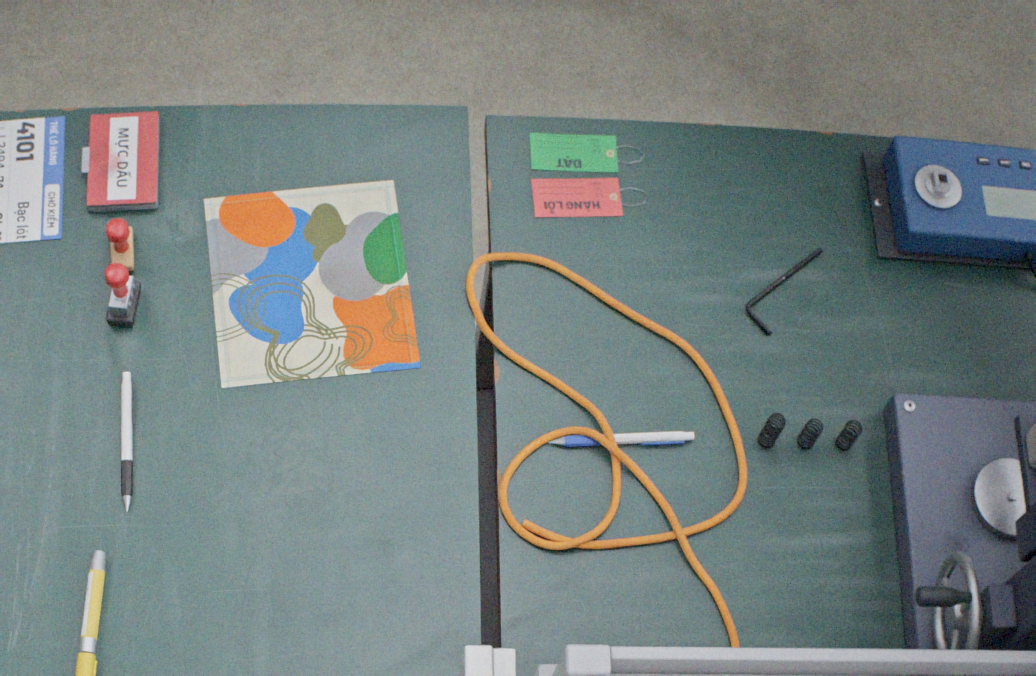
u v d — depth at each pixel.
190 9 2.699
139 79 2.665
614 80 2.652
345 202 1.709
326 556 1.617
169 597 1.610
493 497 2.265
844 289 1.702
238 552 1.620
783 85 2.649
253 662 1.593
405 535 1.621
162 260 1.698
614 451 1.639
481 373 2.258
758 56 2.664
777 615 1.617
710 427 1.665
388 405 1.654
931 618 1.572
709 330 1.692
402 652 1.593
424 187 1.714
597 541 1.631
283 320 1.677
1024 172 1.677
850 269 1.708
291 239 1.700
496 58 2.665
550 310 1.699
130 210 1.713
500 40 2.674
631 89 2.648
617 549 1.636
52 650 1.600
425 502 1.629
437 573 1.612
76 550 1.623
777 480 1.651
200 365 1.668
